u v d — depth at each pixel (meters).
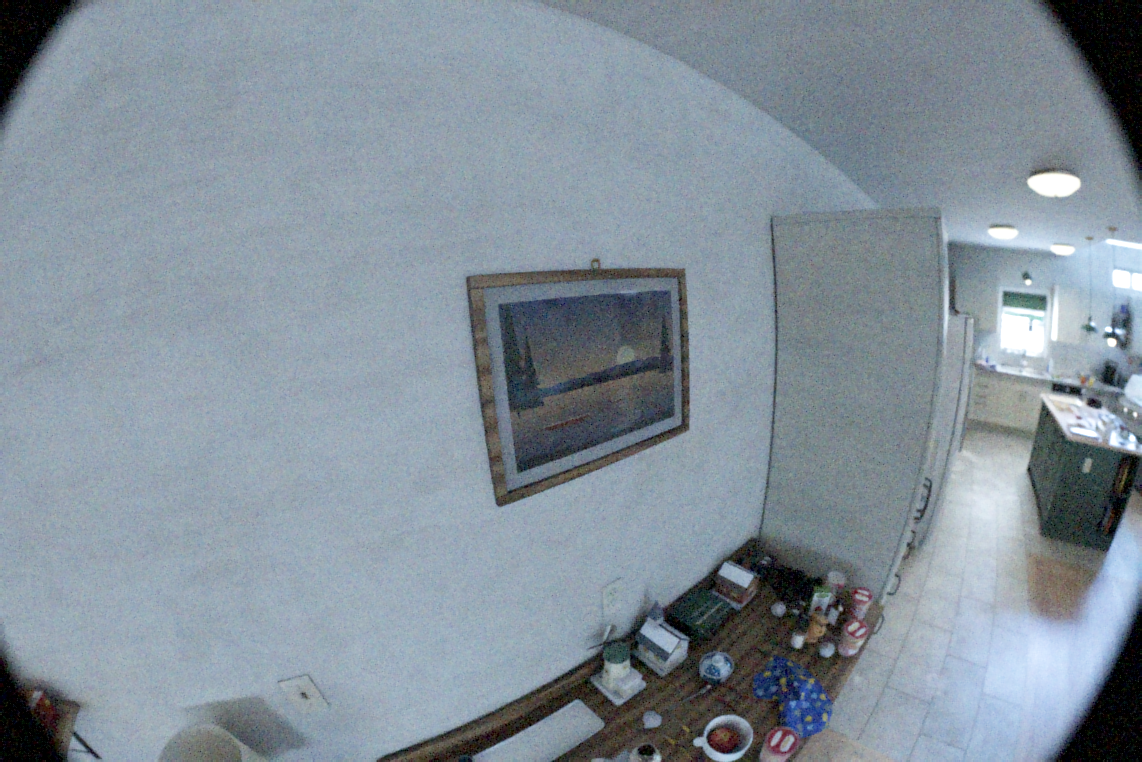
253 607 0.480
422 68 0.521
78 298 0.274
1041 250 2.377
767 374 1.287
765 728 0.683
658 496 1.016
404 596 0.647
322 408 0.537
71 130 0.191
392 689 0.644
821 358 1.151
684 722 0.767
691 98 0.903
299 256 0.484
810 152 1.416
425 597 0.672
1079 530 1.133
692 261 0.967
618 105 0.765
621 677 0.879
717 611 1.077
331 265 0.514
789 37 0.652
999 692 0.737
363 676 0.606
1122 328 1.446
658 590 1.104
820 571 1.232
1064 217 1.115
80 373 0.290
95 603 0.287
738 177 1.061
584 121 0.722
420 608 0.668
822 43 0.637
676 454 1.032
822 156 1.516
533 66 0.634
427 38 0.509
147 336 0.360
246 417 0.468
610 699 0.874
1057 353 2.530
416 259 0.589
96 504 0.310
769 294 1.234
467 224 0.627
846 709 1.168
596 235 0.782
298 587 0.530
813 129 1.223
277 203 0.448
